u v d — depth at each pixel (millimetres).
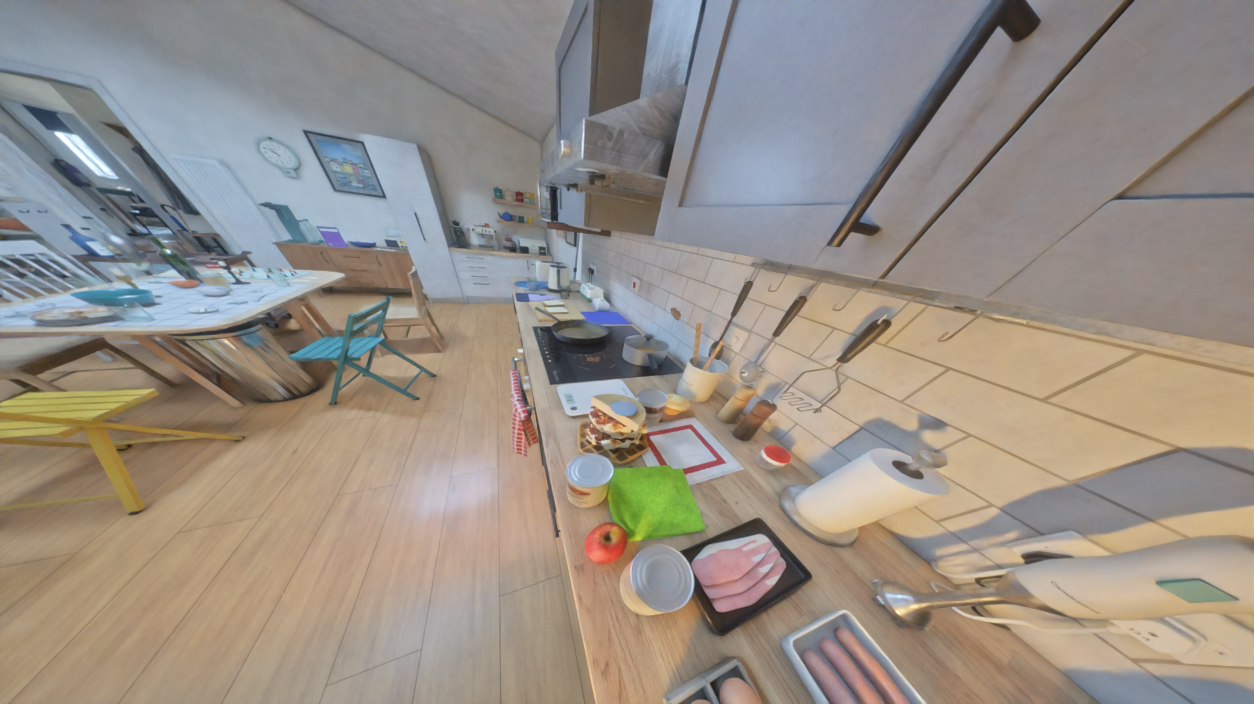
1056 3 146
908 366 459
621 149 457
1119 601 234
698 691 300
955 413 417
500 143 3033
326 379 1893
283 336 2065
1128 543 308
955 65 155
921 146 200
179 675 717
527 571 1026
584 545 430
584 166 507
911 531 490
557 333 1190
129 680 700
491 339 2820
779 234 312
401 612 880
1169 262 131
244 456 1297
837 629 362
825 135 261
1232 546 197
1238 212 117
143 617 800
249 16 2077
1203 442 265
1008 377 366
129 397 1057
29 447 1205
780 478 609
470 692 753
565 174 625
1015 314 201
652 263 1201
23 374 1139
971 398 400
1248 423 248
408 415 1682
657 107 485
